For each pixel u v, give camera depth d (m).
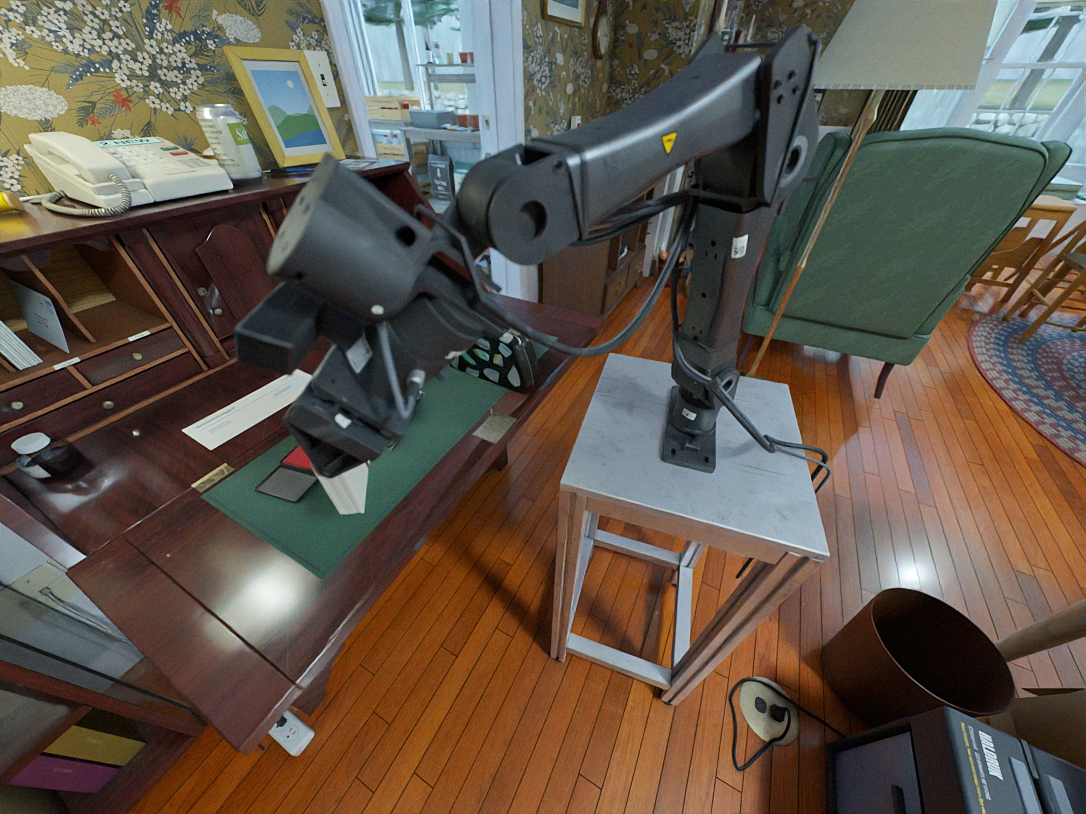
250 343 0.217
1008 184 1.257
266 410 0.697
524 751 0.913
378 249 0.208
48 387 0.598
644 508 0.510
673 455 0.559
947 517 1.409
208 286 0.739
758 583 0.540
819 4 3.354
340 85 1.062
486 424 0.672
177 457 0.611
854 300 1.692
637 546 1.167
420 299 0.245
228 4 0.816
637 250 2.663
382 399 0.293
